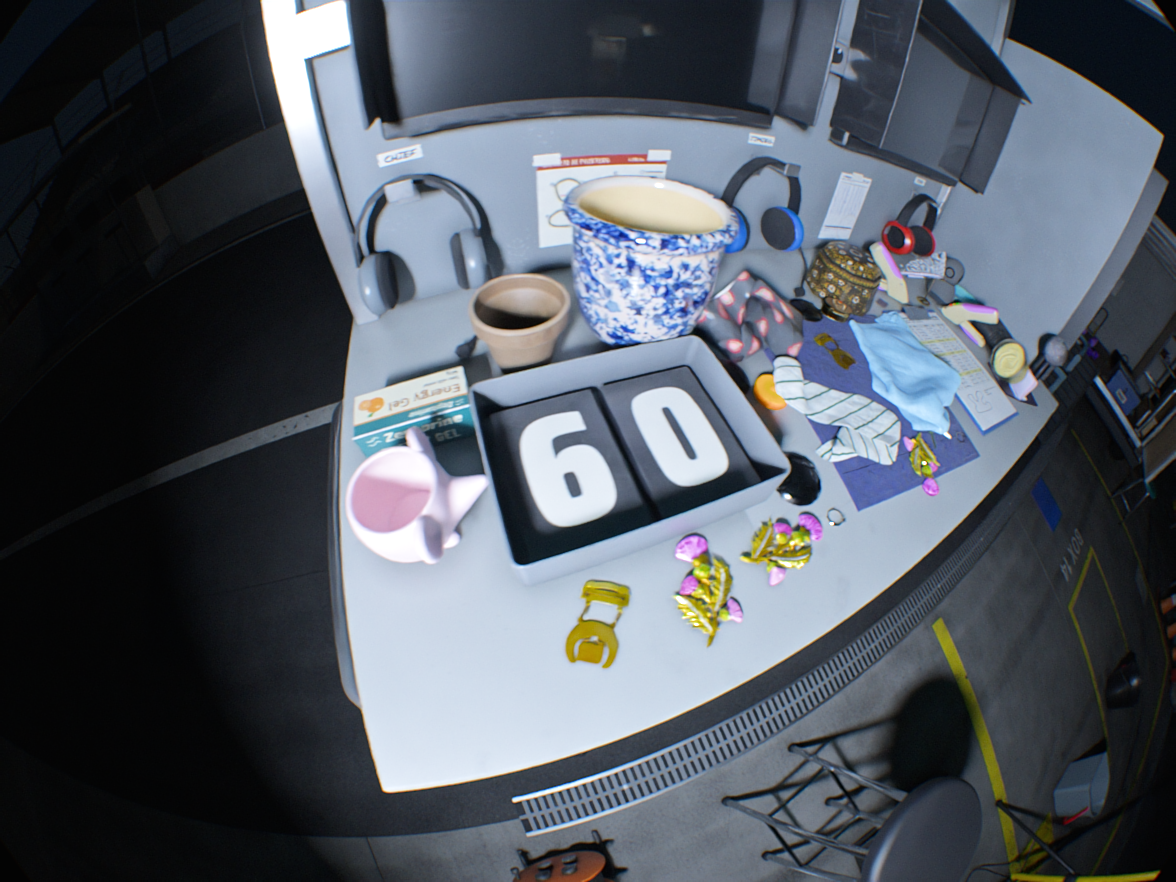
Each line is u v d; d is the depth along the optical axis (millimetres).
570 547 336
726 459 394
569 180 509
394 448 323
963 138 469
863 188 648
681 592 331
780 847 747
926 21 250
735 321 548
